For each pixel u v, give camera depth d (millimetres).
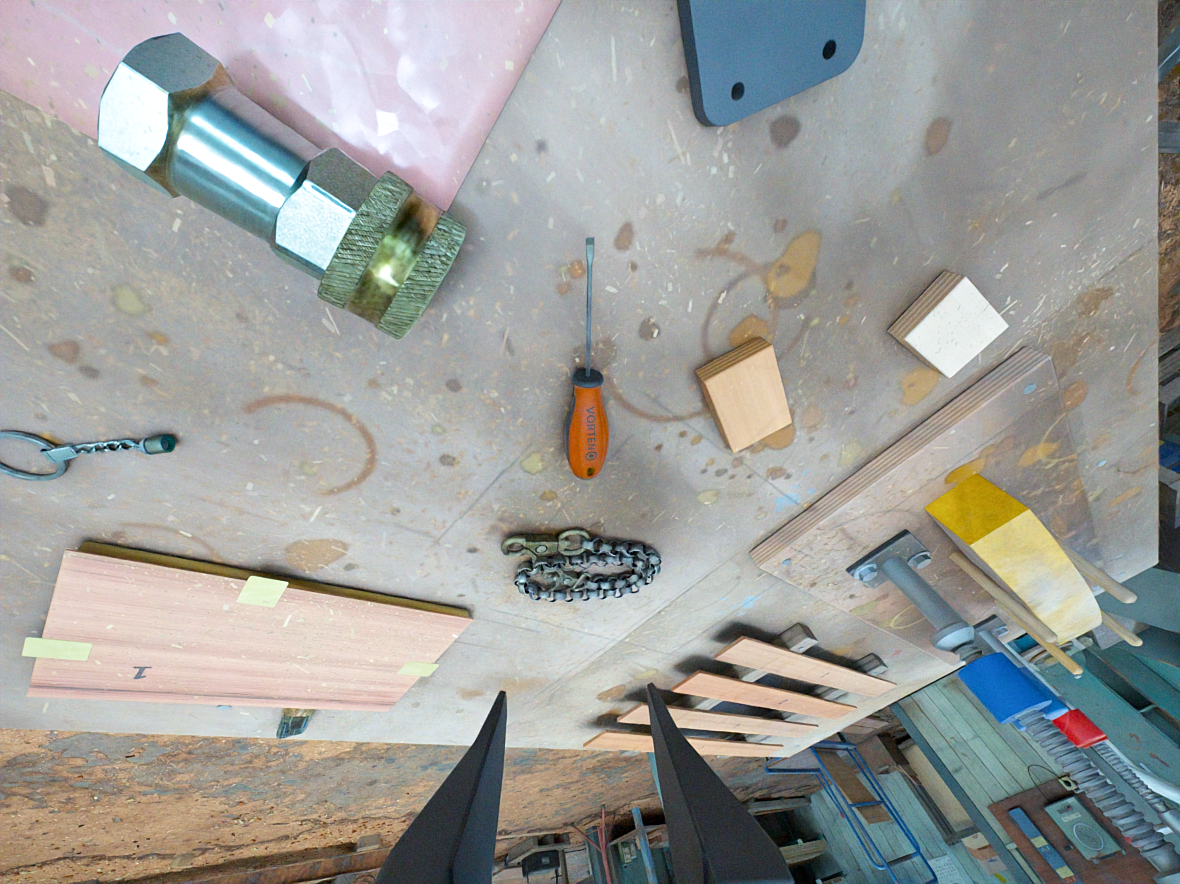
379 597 309
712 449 301
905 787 5875
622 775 3635
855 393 300
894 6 171
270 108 148
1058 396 326
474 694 440
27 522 218
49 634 251
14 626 256
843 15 160
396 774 2531
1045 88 204
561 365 234
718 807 127
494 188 177
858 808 3424
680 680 544
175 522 238
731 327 244
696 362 253
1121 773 542
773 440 310
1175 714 2800
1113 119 221
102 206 153
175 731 358
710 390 249
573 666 453
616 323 227
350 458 239
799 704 643
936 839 5465
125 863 2392
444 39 147
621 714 568
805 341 262
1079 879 3088
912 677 792
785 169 199
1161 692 2915
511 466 269
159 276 169
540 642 407
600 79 164
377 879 113
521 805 3488
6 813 1831
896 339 278
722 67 161
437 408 233
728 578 416
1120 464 461
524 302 209
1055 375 311
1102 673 3431
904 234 234
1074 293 290
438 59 150
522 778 3092
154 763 1861
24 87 132
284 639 302
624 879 4320
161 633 272
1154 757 2883
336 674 343
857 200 216
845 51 167
